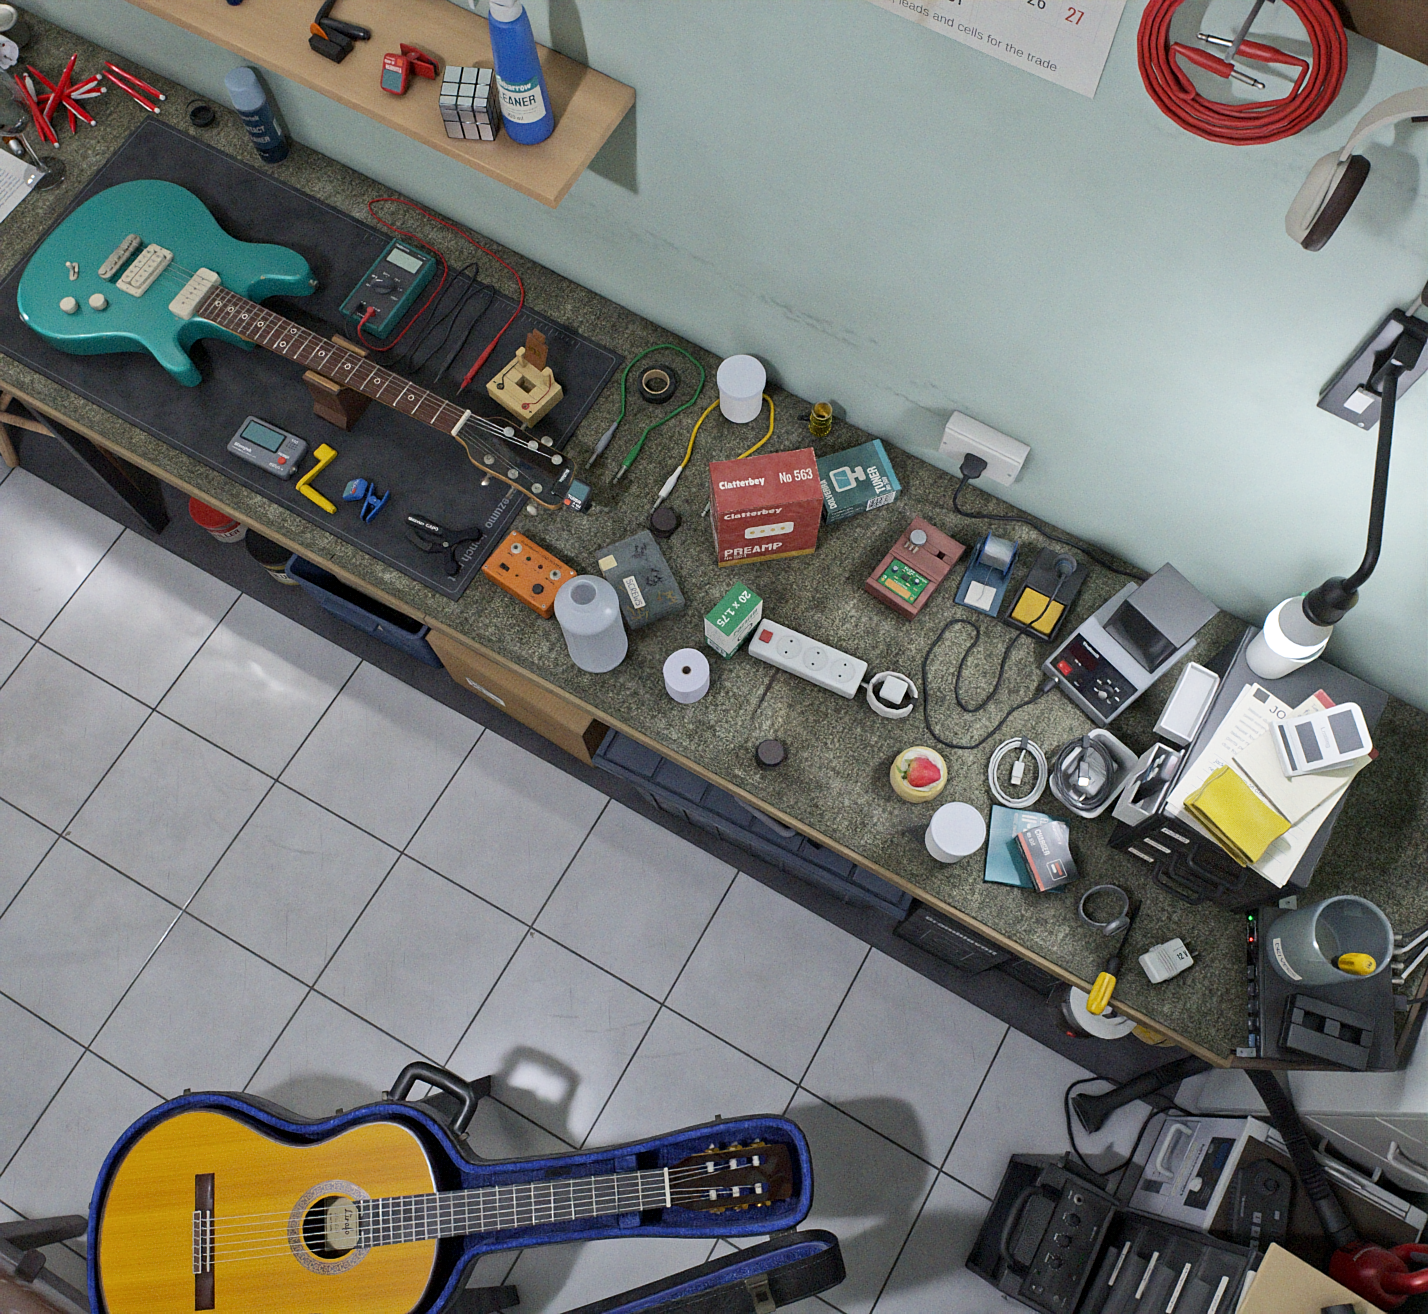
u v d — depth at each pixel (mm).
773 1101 2464
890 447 1997
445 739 2668
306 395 2002
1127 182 1308
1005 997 2525
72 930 2539
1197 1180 2107
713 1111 2457
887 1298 2365
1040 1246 2120
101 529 2797
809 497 1759
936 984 2535
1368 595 1710
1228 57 966
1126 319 1486
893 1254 2387
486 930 2552
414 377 2015
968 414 1822
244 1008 2500
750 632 1881
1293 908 1789
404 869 2586
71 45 2204
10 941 2531
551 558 1883
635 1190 1863
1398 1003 1723
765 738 1851
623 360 2035
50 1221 2258
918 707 1869
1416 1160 1892
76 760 2642
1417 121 975
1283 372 1429
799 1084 2475
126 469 2835
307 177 2127
